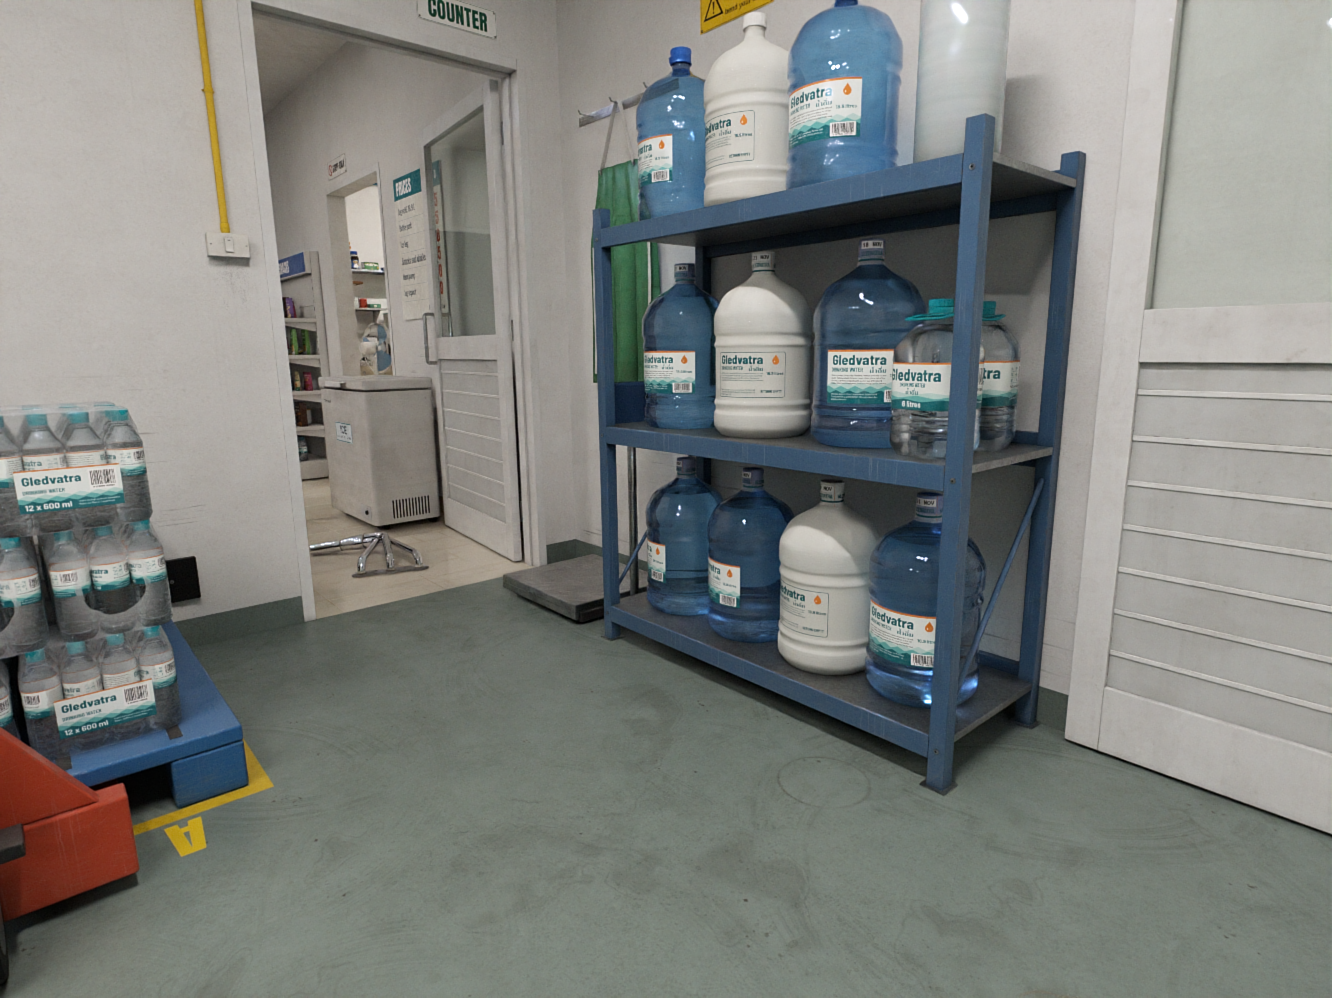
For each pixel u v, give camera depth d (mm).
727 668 2119
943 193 1725
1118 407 1660
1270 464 1482
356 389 3979
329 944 1246
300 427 5689
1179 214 1574
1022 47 1760
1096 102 1661
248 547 2585
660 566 2397
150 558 1601
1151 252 1581
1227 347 1498
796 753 1814
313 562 3514
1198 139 1533
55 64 2095
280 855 1468
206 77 2306
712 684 2191
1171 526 1625
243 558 2579
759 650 2129
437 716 2019
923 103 1603
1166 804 1597
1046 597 1882
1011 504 1925
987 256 1886
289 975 1185
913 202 1829
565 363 3322
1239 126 1481
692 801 1627
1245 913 1290
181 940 1258
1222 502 1550
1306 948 1214
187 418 2416
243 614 2602
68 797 1295
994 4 1513
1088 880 1373
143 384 2327
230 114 2380
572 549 3484
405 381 4036
